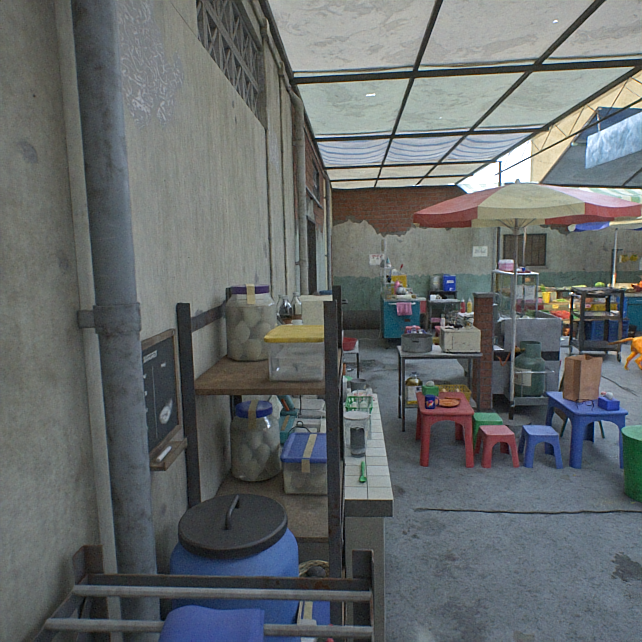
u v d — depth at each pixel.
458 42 3.189
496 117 5.140
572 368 4.296
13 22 0.685
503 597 2.595
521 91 4.312
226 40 1.986
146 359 1.081
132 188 1.048
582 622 2.412
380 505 1.931
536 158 18.845
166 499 1.212
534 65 3.603
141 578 0.789
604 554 2.934
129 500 0.851
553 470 4.036
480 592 2.637
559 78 3.933
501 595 2.610
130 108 1.044
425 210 4.461
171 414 1.223
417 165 7.720
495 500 3.583
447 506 3.515
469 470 4.070
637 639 2.301
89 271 0.873
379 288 11.091
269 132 2.803
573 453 4.064
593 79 3.965
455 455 4.368
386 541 3.114
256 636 0.644
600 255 10.705
